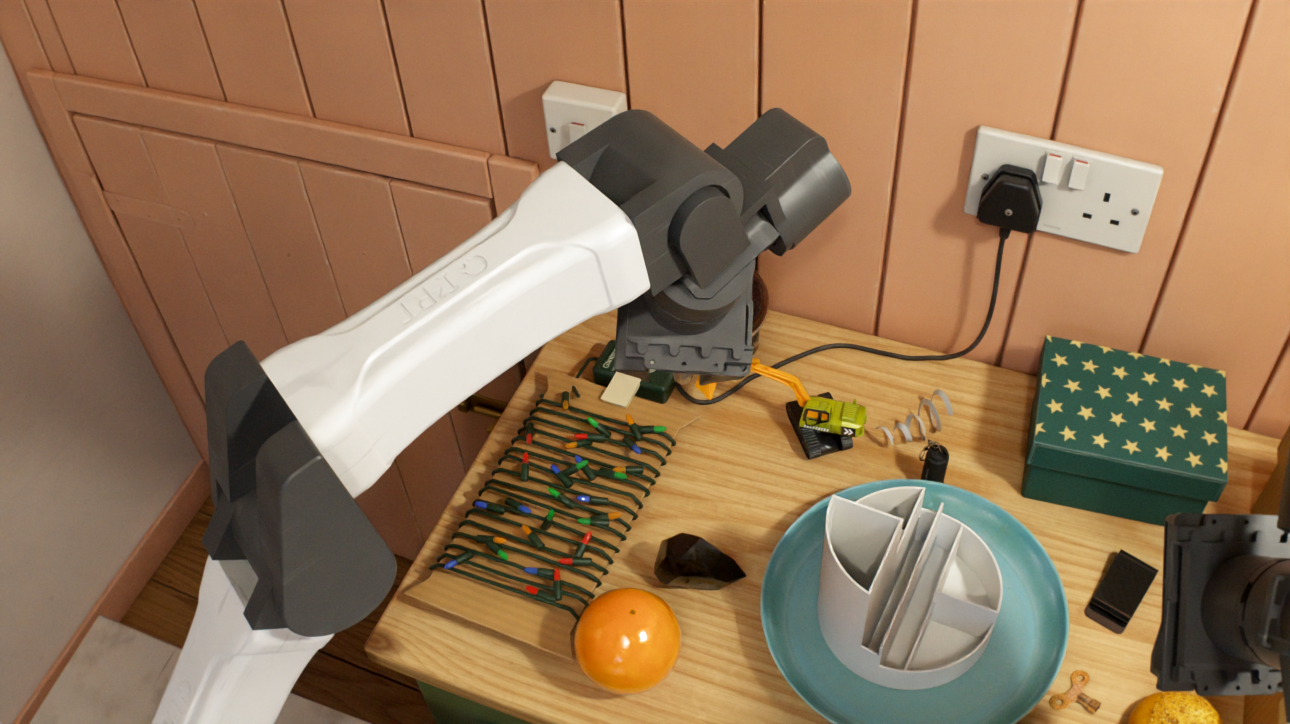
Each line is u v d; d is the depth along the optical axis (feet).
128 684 2.837
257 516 1.820
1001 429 3.373
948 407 3.340
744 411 3.477
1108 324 3.273
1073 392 3.106
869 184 3.263
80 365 5.312
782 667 2.817
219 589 1.891
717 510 3.244
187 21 3.848
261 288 4.788
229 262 4.743
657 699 2.868
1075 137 2.882
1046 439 3.005
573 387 3.492
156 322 5.372
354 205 4.148
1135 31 2.603
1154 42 2.602
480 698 2.926
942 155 3.096
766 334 3.681
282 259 4.573
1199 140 2.734
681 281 2.065
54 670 5.507
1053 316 3.336
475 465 3.396
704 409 3.491
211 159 4.281
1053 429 3.025
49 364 5.108
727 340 2.408
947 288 3.428
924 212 3.260
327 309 4.704
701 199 1.843
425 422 1.812
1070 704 2.775
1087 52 2.697
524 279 1.776
